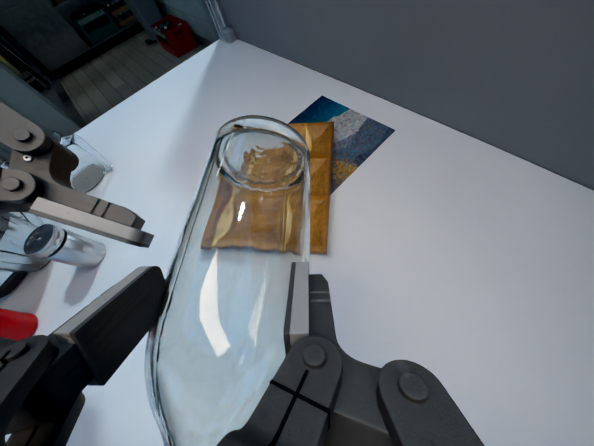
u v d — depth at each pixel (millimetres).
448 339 329
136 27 3056
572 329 311
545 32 309
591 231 364
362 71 570
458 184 440
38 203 79
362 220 437
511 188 419
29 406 52
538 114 379
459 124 488
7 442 51
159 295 93
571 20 286
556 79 334
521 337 316
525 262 359
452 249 386
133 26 3029
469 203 419
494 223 395
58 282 480
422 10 394
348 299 376
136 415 345
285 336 55
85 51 2815
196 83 756
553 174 419
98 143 688
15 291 486
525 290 342
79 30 3021
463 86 432
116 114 747
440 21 387
